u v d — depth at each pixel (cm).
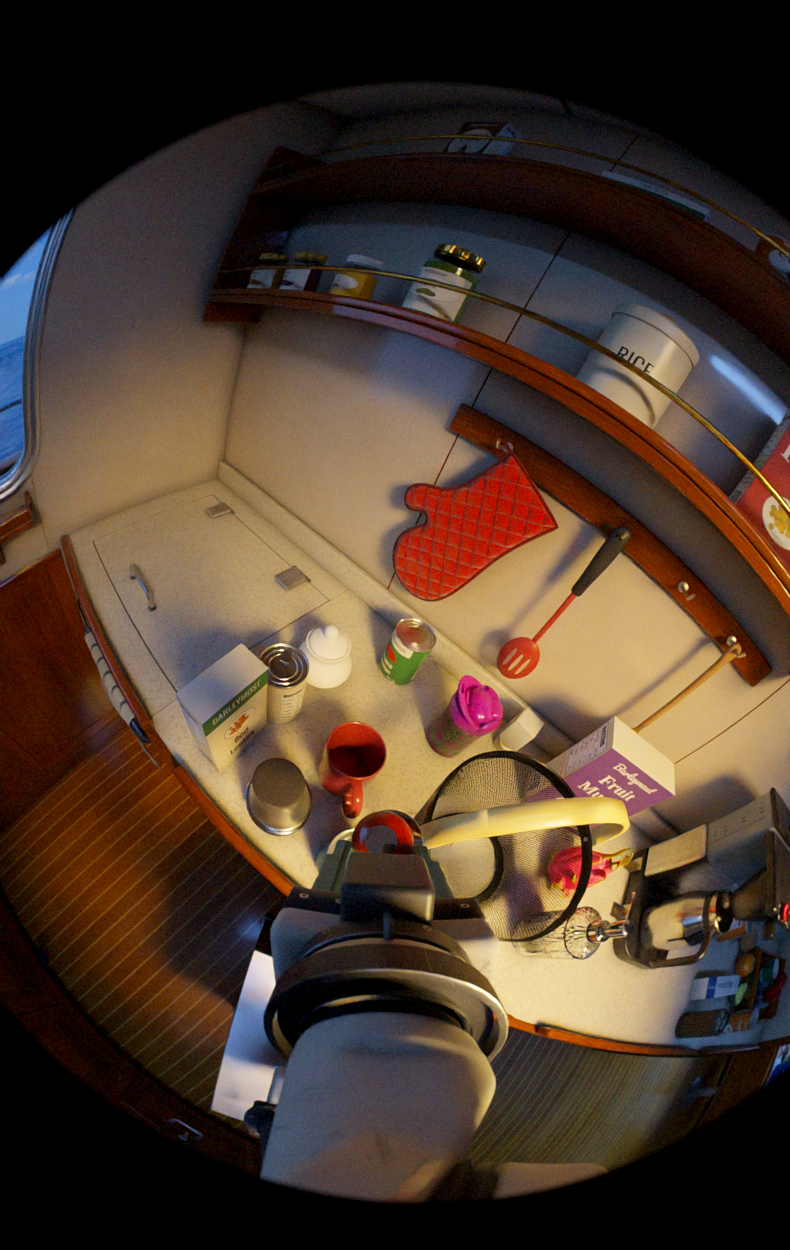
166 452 63.1
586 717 60.2
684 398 28.2
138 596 51.4
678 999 32.8
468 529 49.7
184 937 68.5
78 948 39.9
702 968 38.9
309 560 76.5
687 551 38.1
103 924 53.6
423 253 31.6
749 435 25.1
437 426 48.9
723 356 21.4
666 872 46.7
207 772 40.6
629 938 40.7
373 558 69.5
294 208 28.1
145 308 29.6
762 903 23.4
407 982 6.0
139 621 48.8
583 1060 65.2
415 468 54.8
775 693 36.3
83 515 51.4
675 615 43.0
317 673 53.1
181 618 53.4
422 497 51.0
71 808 72.5
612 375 24.4
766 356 17.1
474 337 27.1
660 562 40.0
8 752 48.3
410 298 29.8
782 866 24.5
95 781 84.9
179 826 94.1
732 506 22.3
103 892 61.8
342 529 70.1
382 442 55.2
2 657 41.2
